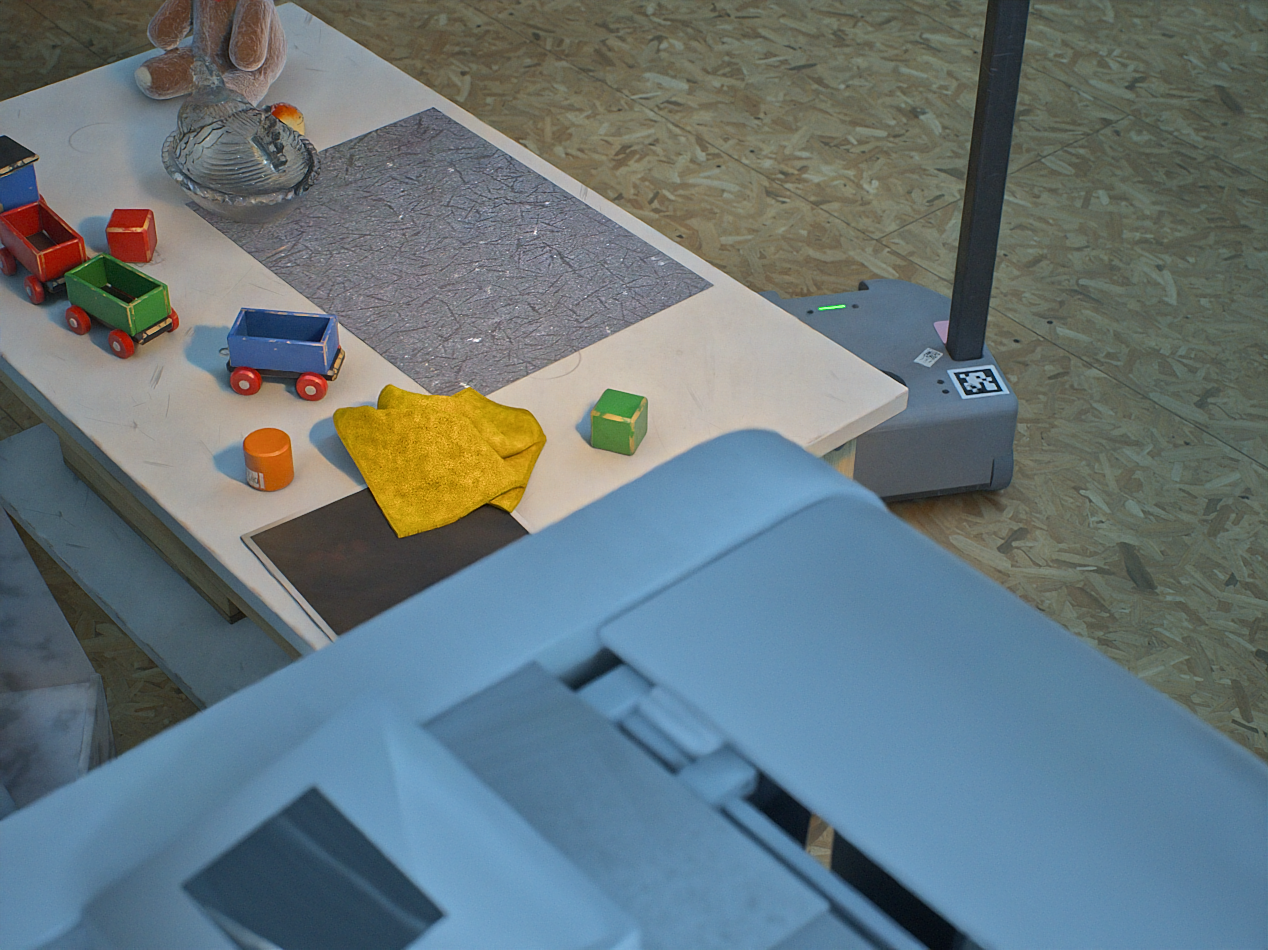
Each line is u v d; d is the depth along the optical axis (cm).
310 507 178.2
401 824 75.7
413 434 178.3
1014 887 78.9
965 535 263.5
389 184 218.9
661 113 344.7
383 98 233.3
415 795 76.5
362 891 73.7
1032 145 338.3
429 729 84.9
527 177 220.3
